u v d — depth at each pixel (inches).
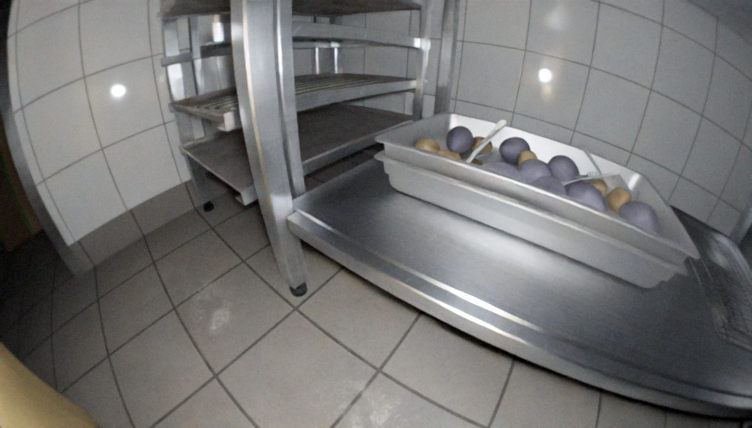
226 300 17.25
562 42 20.19
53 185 10.96
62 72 8.61
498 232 13.94
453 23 24.06
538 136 19.68
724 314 4.60
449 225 14.37
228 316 16.06
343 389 12.76
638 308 8.48
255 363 13.40
